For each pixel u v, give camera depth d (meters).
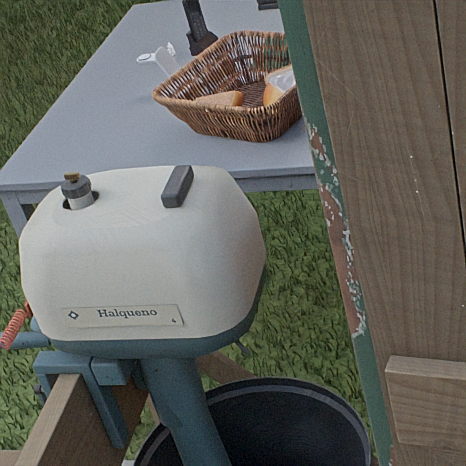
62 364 1.653
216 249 1.440
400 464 1.230
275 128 2.083
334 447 2.043
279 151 2.070
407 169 0.950
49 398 1.622
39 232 1.511
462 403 1.081
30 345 1.621
